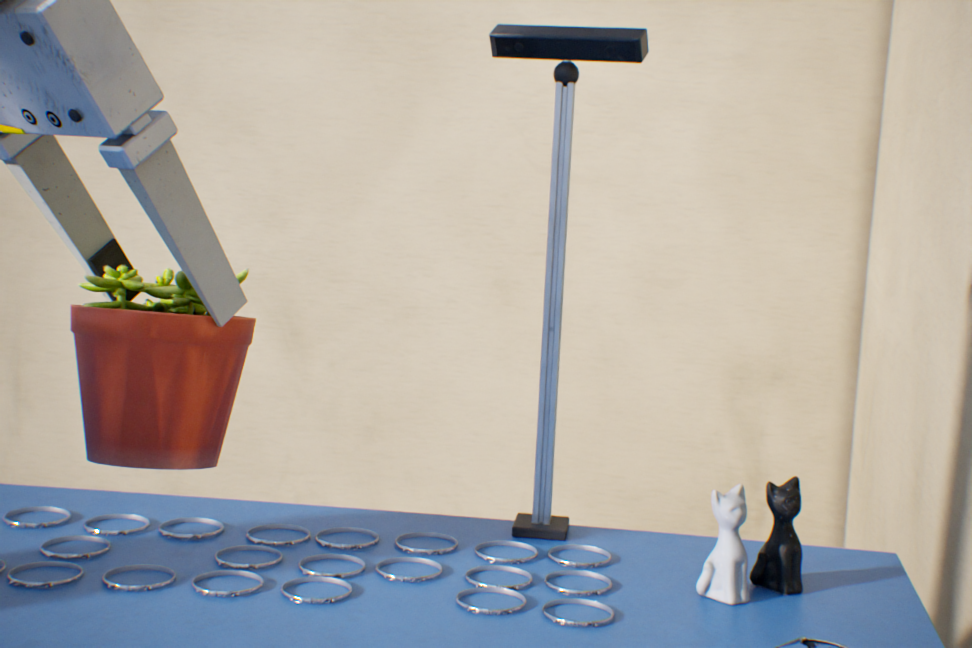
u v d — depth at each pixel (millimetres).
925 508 2348
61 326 3493
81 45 649
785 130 3228
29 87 677
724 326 3303
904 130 2850
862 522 3055
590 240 3313
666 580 1569
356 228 3375
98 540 1611
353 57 3321
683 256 3293
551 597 1498
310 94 3345
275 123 3364
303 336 3426
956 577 2081
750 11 3203
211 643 1339
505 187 3320
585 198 3301
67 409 3520
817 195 3239
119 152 673
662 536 1724
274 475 3481
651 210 3287
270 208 3393
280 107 3357
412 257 3368
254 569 1541
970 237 2135
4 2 656
